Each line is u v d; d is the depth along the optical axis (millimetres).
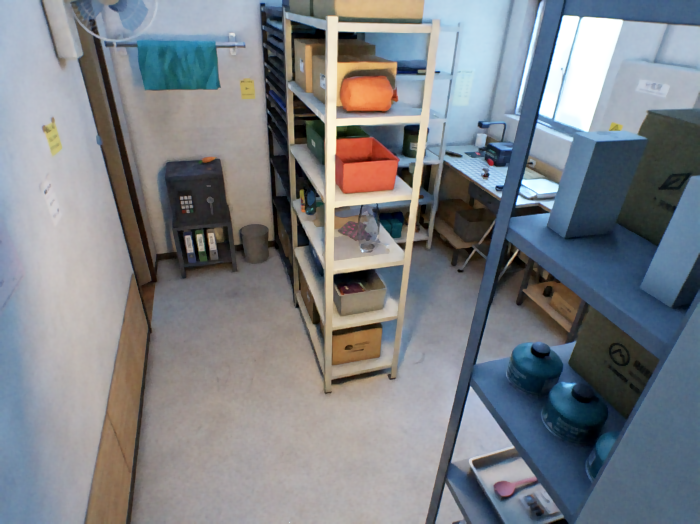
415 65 3272
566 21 3247
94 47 2569
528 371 926
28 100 1430
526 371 928
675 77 2285
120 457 1874
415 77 3222
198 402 2489
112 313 2096
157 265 3700
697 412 432
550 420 865
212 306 3248
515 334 3097
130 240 3053
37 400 1209
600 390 955
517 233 774
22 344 1167
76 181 1818
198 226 3362
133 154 3276
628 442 515
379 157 2234
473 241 3845
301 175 3204
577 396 835
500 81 3834
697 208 543
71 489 1353
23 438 1105
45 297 1354
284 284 3526
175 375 2657
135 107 3133
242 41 3125
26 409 1141
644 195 760
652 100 2418
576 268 675
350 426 2387
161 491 2042
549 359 924
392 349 2921
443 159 3648
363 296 2369
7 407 1050
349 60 1944
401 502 2038
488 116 4037
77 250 1713
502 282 3665
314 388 2608
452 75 3301
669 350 528
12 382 1089
